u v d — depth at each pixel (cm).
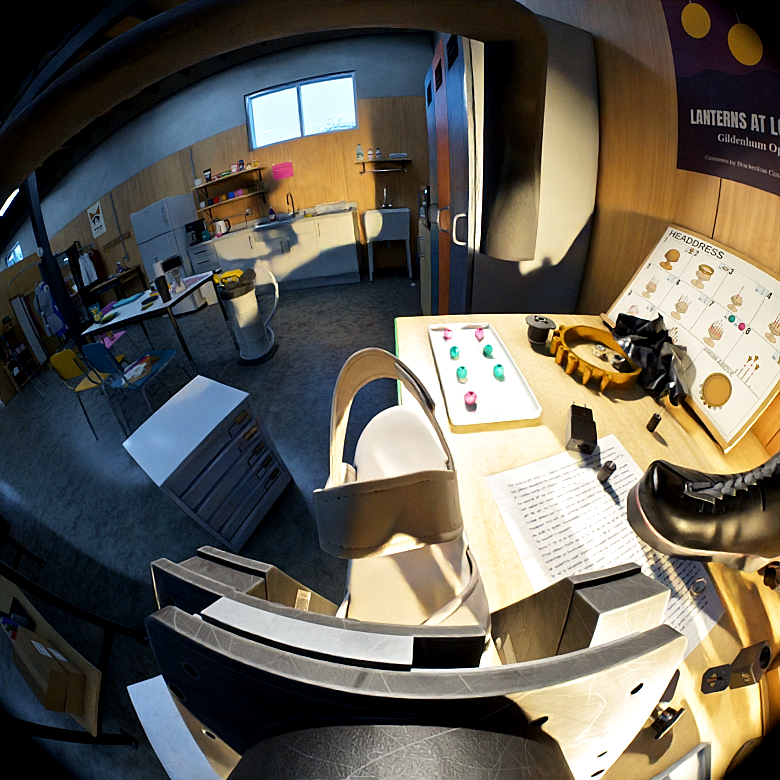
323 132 267.2
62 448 137.1
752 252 20.9
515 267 84.2
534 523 24.9
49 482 107.7
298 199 319.7
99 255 302.3
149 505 111.0
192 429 82.3
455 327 56.0
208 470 83.1
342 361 206.2
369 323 251.7
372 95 235.4
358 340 228.8
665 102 23.9
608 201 61.9
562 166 61.7
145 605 69.1
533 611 7.1
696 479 17.8
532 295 90.3
